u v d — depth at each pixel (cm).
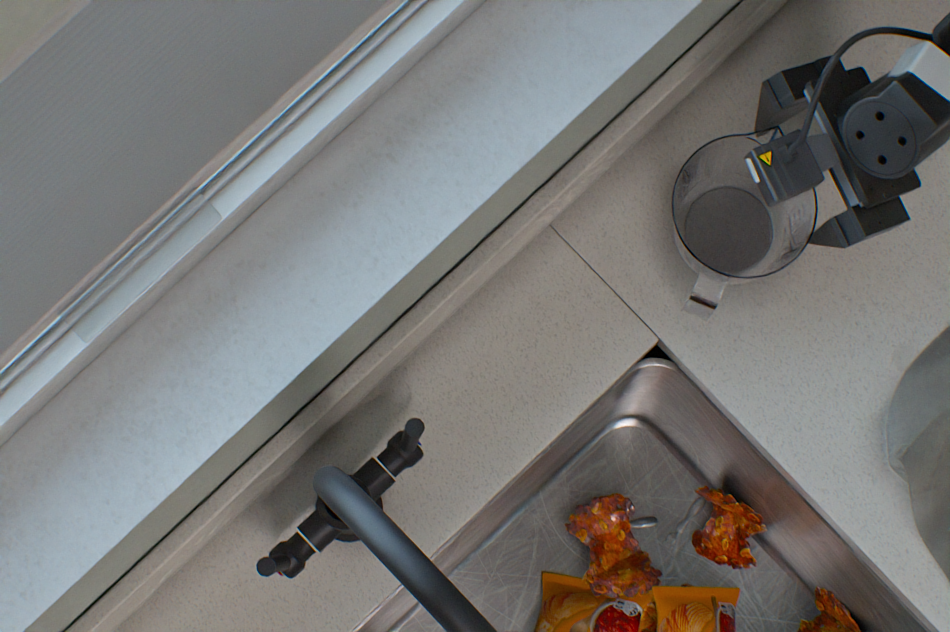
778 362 175.0
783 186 154.8
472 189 152.7
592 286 175.9
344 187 152.7
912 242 176.5
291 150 146.0
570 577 200.6
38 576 148.5
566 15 154.7
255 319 151.3
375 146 153.2
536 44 154.3
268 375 150.7
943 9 179.6
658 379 184.2
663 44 157.5
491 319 175.5
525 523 202.6
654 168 177.4
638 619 196.7
